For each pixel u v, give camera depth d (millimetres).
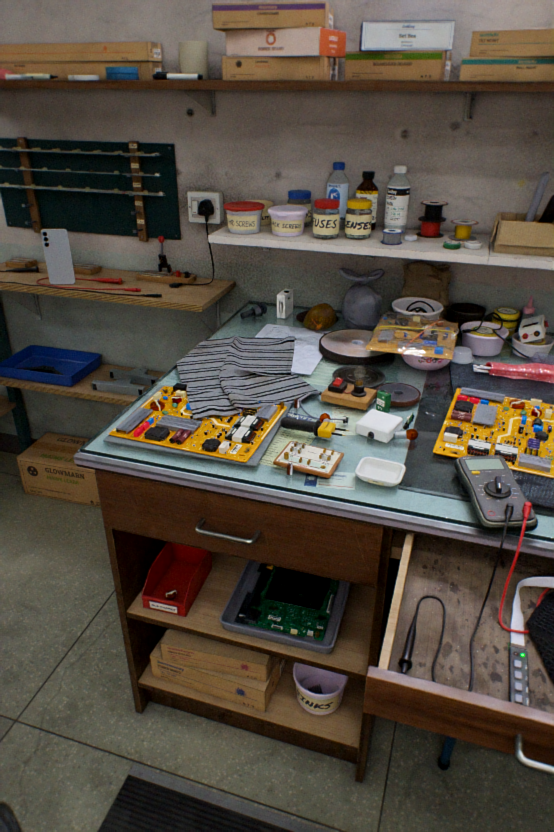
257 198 1804
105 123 1842
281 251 1856
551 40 1253
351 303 1684
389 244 1539
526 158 1545
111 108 1815
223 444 1146
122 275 1996
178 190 1868
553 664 830
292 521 1085
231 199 1830
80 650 1735
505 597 951
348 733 1388
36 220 2051
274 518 1095
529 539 959
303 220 1626
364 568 1084
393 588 1418
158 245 1974
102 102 1815
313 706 1410
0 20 1796
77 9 1715
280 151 1722
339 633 1336
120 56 1644
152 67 1655
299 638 1321
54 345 2298
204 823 1330
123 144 1848
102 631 1795
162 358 2173
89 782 1409
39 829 1320
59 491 2329
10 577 1989
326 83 1407
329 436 1187
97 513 2283
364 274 1691
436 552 1041
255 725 1499
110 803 1368
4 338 2300
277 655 1298
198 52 1578
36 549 2107
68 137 1899
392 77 1390
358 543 1062
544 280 1664
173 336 2117
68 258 1871
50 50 1698
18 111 1910
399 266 1767
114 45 1636
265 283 1920
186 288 1873
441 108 1552
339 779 1416
